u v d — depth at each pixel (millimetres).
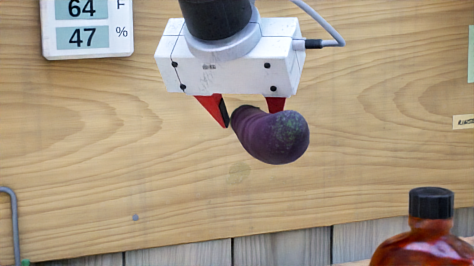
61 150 1030
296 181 1147
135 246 1081
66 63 1016
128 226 1074
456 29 1200
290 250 1180
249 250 1158
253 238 1158
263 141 736
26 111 1008
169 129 1074
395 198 1206
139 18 1039
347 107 1157
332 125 1154
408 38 1175
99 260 1086
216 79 825
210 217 1111
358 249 1219
